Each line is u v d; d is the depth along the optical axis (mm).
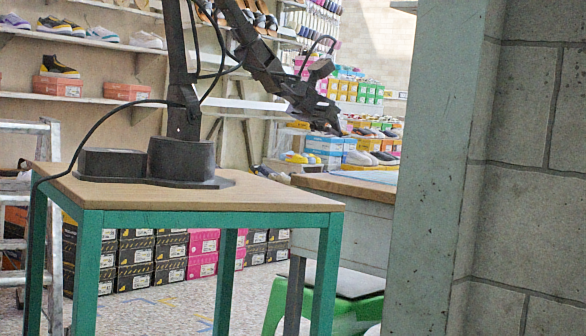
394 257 1299
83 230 1088
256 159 5063
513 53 1239
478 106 1219
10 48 3480
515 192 1244
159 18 4165
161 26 4185
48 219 2355
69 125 3801
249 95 4886
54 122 2375
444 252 1237
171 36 1339
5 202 2270
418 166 1263
